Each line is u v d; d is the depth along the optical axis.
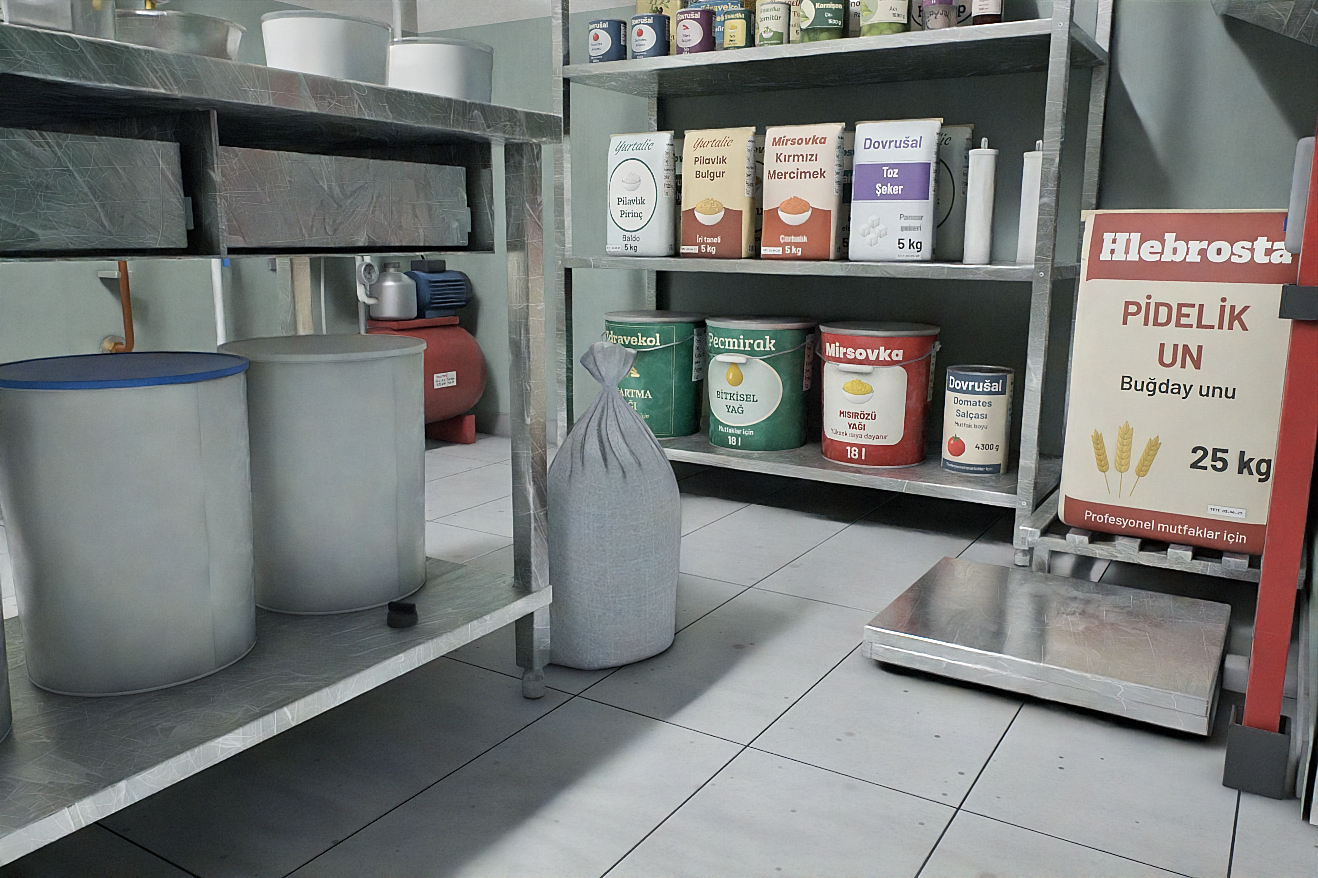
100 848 1.203
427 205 1.398
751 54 2.396
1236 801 1.324
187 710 1.160
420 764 1.399
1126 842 1.230
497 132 1.339
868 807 1.302
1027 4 2.536
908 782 1.362
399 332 3.269
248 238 1.168
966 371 2.418
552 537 1.647
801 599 2.044
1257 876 1.167
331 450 1.404
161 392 1.151
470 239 1.493
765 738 1.478
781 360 2.596
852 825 1.262
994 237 2.667
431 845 1.214
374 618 1.440
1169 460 1.861
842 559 2.298
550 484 1.656
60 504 1.139
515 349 1.493
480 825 1.256
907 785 1.354
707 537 2.457
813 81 2.716
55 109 1.084
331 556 1.436
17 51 0.840
